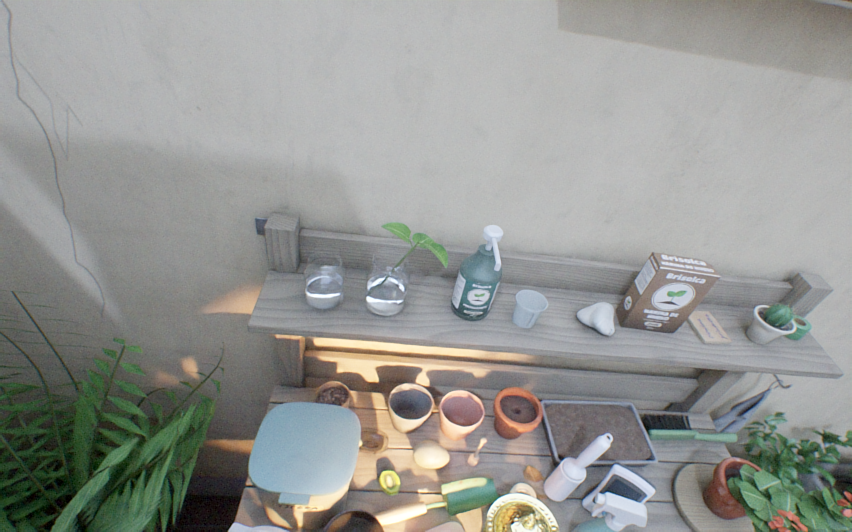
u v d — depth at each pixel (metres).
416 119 0.747
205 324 1.068
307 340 1.118
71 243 0.898
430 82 0.707
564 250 0.945
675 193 0.858
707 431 1.229
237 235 0.896
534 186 0.839
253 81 0.699
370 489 0.974
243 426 1.382
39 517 1.218
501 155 0.795
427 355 1.171
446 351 1.162
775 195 0.867
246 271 0.960
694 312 0.964
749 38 0.677
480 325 0.846
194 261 0.938
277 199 0.843
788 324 0.914
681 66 0.701
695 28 0.665
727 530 1.007
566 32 0.664
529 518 0.826
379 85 0.708
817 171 0.834
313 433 0.836
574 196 0.856
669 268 0.801
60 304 1.011
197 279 0.972
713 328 0.935
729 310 1.002
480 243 0.926
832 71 0.713
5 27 0.641
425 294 0.885
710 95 0.733
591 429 1.127
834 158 0.817
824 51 0.692
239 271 0.960
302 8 0.635
